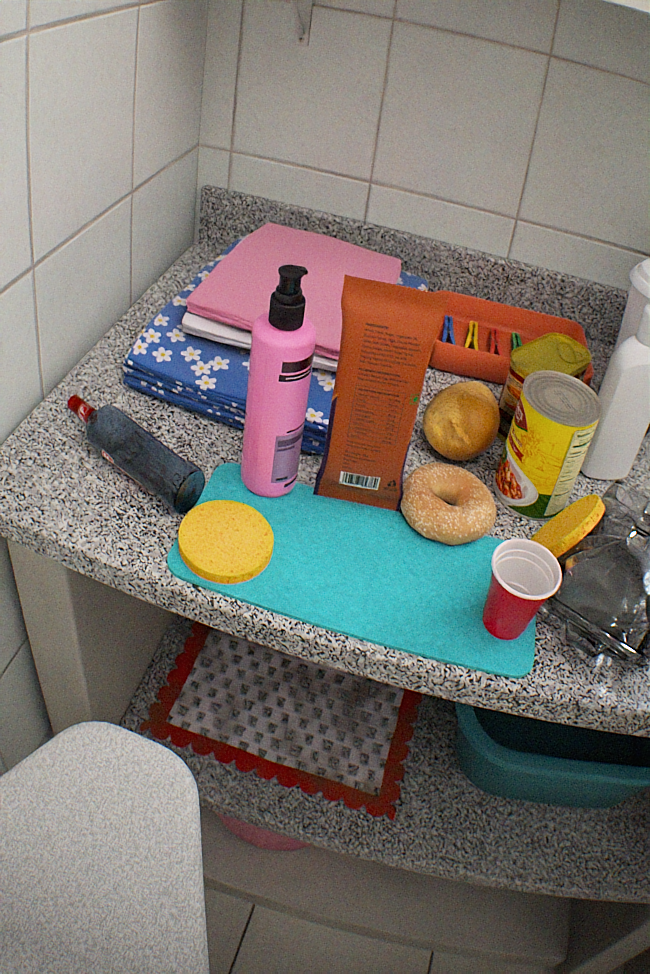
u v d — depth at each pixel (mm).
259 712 863
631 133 793
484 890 937
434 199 904
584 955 760
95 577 522
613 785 697
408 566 538
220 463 621
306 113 908
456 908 909
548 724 867
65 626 642
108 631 732
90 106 662
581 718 441
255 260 805
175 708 850
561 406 576
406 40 834
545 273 879
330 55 868
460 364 777
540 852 699
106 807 344
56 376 708
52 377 700
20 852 307
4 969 243
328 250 852
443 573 535
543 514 594
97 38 642
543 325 865
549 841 712
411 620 492
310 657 486
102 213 738
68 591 615
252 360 542
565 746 834
